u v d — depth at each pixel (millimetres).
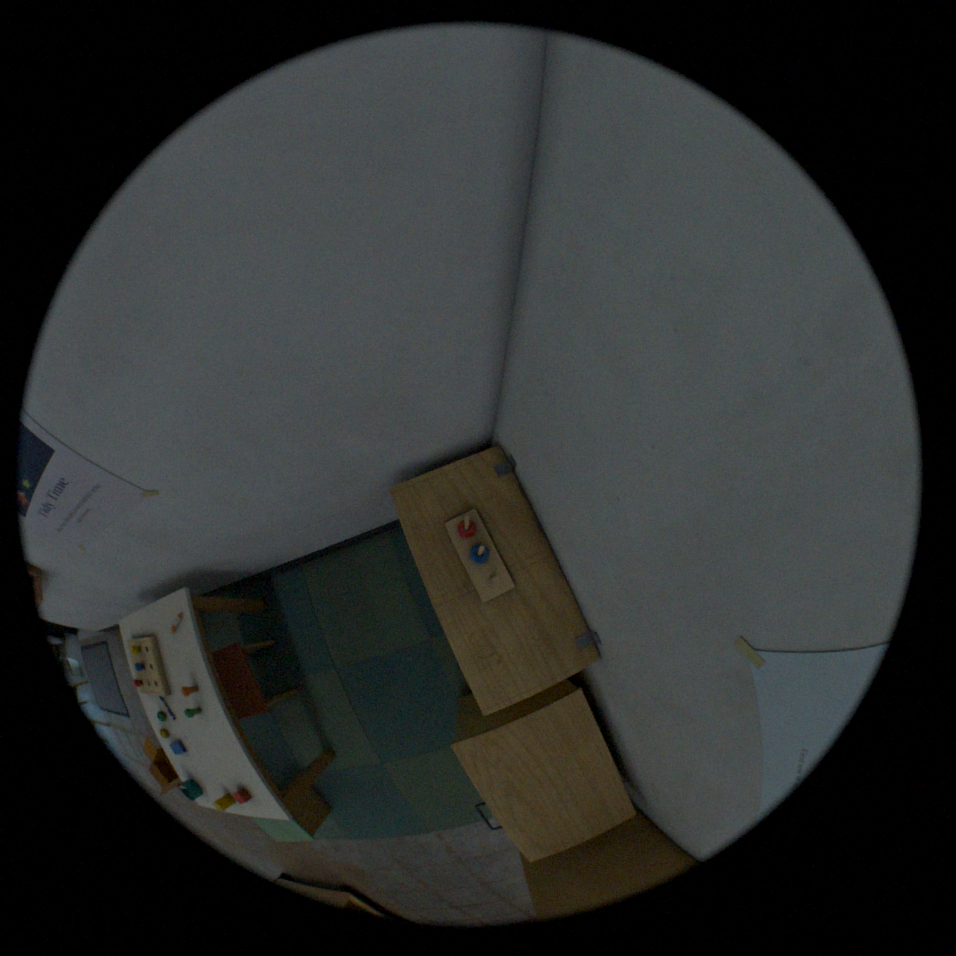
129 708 683
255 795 406
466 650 602
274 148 114
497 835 710
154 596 776
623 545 383
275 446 475
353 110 112
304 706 939
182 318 203
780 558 147
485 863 617
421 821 741
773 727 127
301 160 139
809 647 110
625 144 117
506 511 717
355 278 284
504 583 640
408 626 1095
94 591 474
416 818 748
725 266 119
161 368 230
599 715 751
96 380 163
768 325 111
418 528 700
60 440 151
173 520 481
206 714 500
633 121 93
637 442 290
